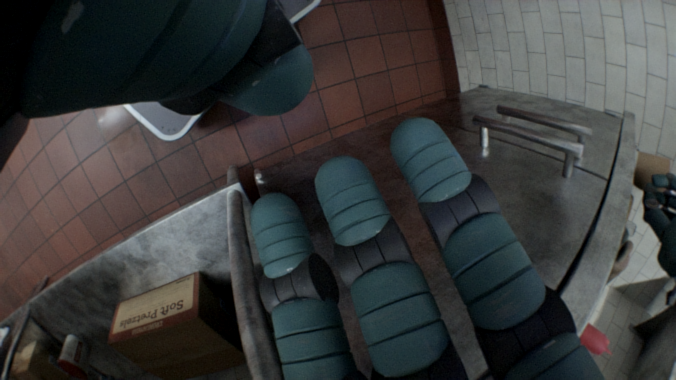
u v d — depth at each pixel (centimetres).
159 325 43.3
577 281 12.3
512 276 5.6
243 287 28.8
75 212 53.3
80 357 36.2
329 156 55.7
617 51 27.8
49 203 44.8
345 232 8.8
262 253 9.6
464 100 70.3
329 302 8.7
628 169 18.0
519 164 33.0
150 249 52.8
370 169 45.0
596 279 11.3
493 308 5.5
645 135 28.6
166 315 46.5
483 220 6.9
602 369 26.8
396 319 6.4
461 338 15.4
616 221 14.0
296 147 88.3
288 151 87.5
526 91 68.9
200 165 74.8
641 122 28.9
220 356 53.9
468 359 13.6
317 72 80.8
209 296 59.1
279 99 6.6
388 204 34.4
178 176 72.2
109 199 60.8
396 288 7.0
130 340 38.7
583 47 38.8
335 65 82.4
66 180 48.3
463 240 7.0
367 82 90.3
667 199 13.3
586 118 39.2
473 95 73.7
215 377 69.4
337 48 80.1
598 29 30.2
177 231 55.4
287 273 9.1
